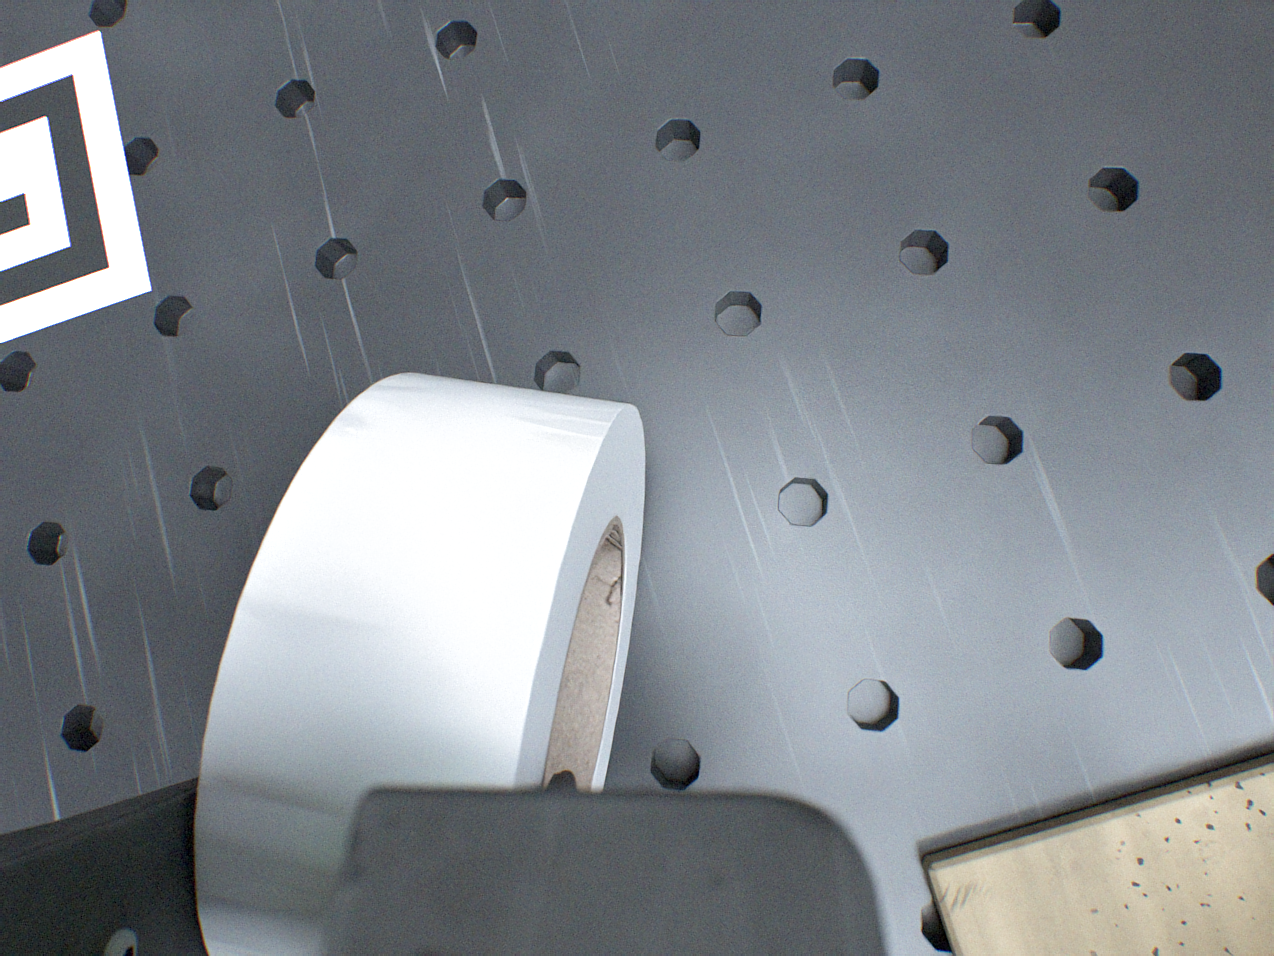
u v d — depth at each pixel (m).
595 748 0.202
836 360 0.236
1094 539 0.221
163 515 0.252
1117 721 0.214
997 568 0.223
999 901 0.203
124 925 0.111
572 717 0.205
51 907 0.098
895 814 0.217
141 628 0.248
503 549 0.126
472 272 0.252
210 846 0.122
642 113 0.253
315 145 0.264
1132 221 0.232
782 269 0.241
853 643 0.224
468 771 0.116
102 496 0.255
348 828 0.118
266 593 0.125
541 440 0.142
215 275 0.261
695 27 0.255
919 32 0.247
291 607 0.124
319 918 0.121
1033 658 0.219
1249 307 0.225
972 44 0.244
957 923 0.203
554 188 0.252
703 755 0.225
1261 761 0.205
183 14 0.276
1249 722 0.211
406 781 0.117
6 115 0.278
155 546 0.251
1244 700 0.212
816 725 0.223
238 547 0.248
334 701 0.119
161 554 0.250
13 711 0.248
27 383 0.276
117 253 0.266
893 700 0.228
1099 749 0.214
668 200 0.248
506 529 0.128
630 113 0.253
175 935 0.122
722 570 0.231
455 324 0.250
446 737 0.117
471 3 0.265
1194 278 0.228
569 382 0.256
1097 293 0.230
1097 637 0.221
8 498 0.258
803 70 0.249
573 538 0.131
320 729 0.119
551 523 0.129
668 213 0.247
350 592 0.124
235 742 0.120
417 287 0.253
